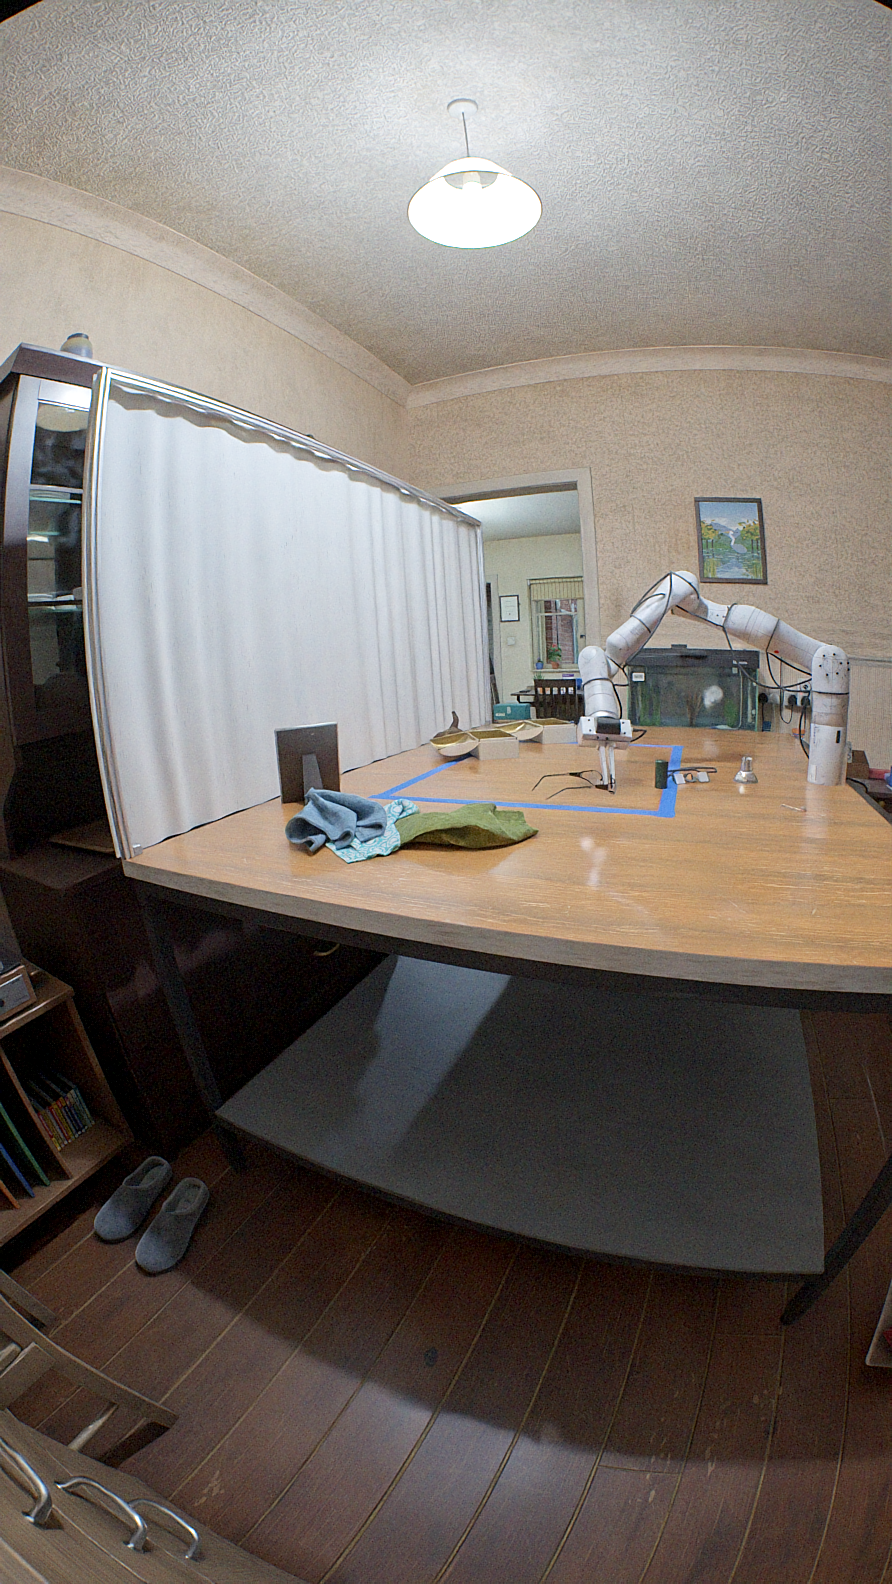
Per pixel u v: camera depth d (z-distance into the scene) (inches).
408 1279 33.17
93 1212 35.28
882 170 17.76
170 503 35.24
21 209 20.89
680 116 21.95
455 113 25.45
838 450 78.15
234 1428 18.60
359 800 37.65
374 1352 26.52
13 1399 9.10
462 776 55.06
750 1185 30.16
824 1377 18.06
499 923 24.28
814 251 40.73
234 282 54.64
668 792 45.07
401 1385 23.84
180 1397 20.01
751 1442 15.16
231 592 42.52
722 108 18.55
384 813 36.40
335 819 37.03
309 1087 44.50
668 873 28.42
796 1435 14.33
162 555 35.83
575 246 52.98
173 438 33.74
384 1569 8.88
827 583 87.77
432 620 77.39
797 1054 42.57
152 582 35.15
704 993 21.03
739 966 19.76
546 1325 28.44
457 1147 37.67
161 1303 27.90
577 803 43.11
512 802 44.38
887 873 25.29
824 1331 21.87
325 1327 28.37
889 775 83.36
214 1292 30.08
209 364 57.74
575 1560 9.13
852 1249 20.49
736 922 22.42
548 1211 31.16
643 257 53.61
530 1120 40.04
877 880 24.63
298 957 62.26
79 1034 36.68
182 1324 26.45
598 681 49.40
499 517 197.91
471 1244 36.46
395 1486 15.70
